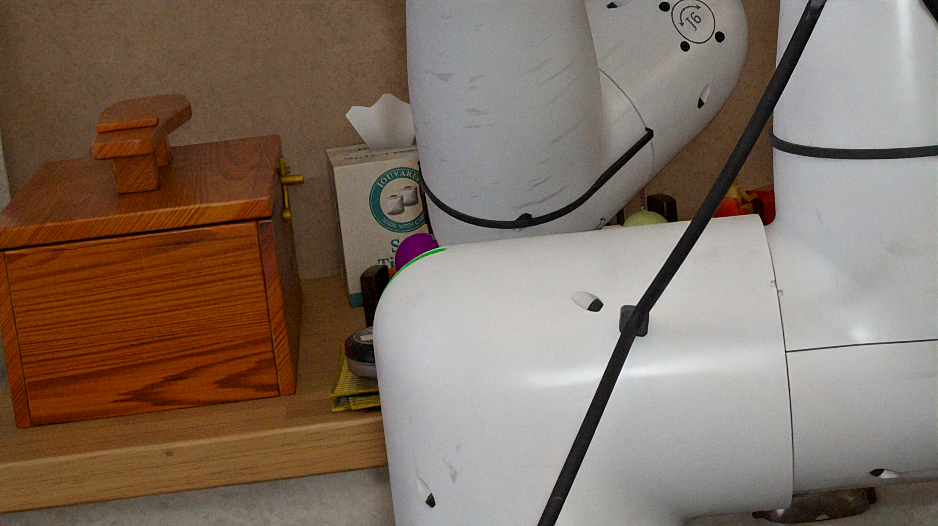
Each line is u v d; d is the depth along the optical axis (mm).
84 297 1521
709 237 920
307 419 1480
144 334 1529
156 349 1532
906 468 915
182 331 1531
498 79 1053
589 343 891
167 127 1618
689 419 889
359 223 1787
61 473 1460
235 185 1574
